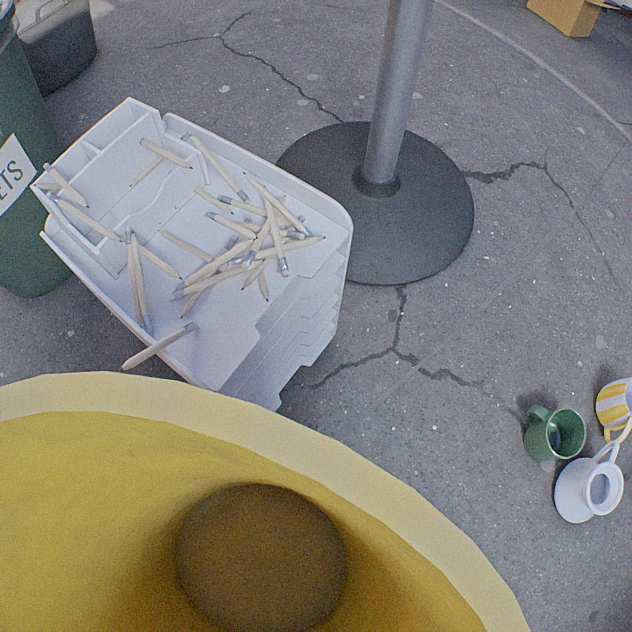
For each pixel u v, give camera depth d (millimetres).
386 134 670
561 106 1041
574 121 1019
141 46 1098
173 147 423
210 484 529
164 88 1000
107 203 415
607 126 1034
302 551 614
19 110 447
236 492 645
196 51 1069
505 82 1058
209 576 591
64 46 903
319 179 840
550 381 733
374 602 393
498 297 792
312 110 960
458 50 1108
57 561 281
